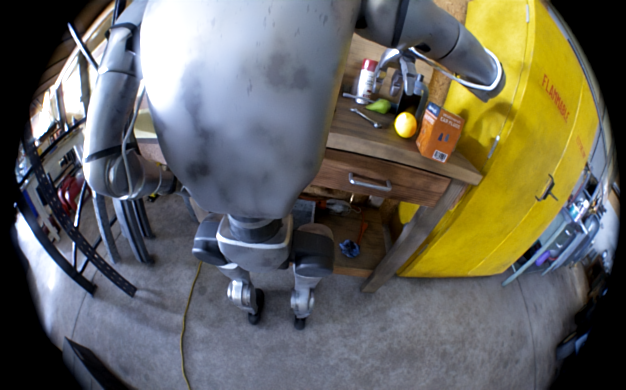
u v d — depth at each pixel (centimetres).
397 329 79.6
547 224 54.5
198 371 48.3
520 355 40.4
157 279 77.0
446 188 45.1
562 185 35.6
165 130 12.9
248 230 25.6
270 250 27.7
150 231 92.5
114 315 46.5
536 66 16.2
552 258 91.4
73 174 88.1
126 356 33.2
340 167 43.7
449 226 65.9
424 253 80.8
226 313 76.1
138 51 9.3
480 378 43.1
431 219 53.6
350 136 38.2
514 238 66.0
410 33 10.4
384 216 135.8
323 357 67.2
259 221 25.3
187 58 8.7
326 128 15.0
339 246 94.2
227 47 8.8
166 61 8.4
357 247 89.2
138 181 18.0
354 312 87.1
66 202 66.7
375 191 47.0
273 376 56.7
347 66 72.1
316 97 12.4
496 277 104.2
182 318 66.4
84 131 115.0
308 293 55.9
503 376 34.8
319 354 68.3
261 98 11.9
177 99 10.9
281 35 8.8
